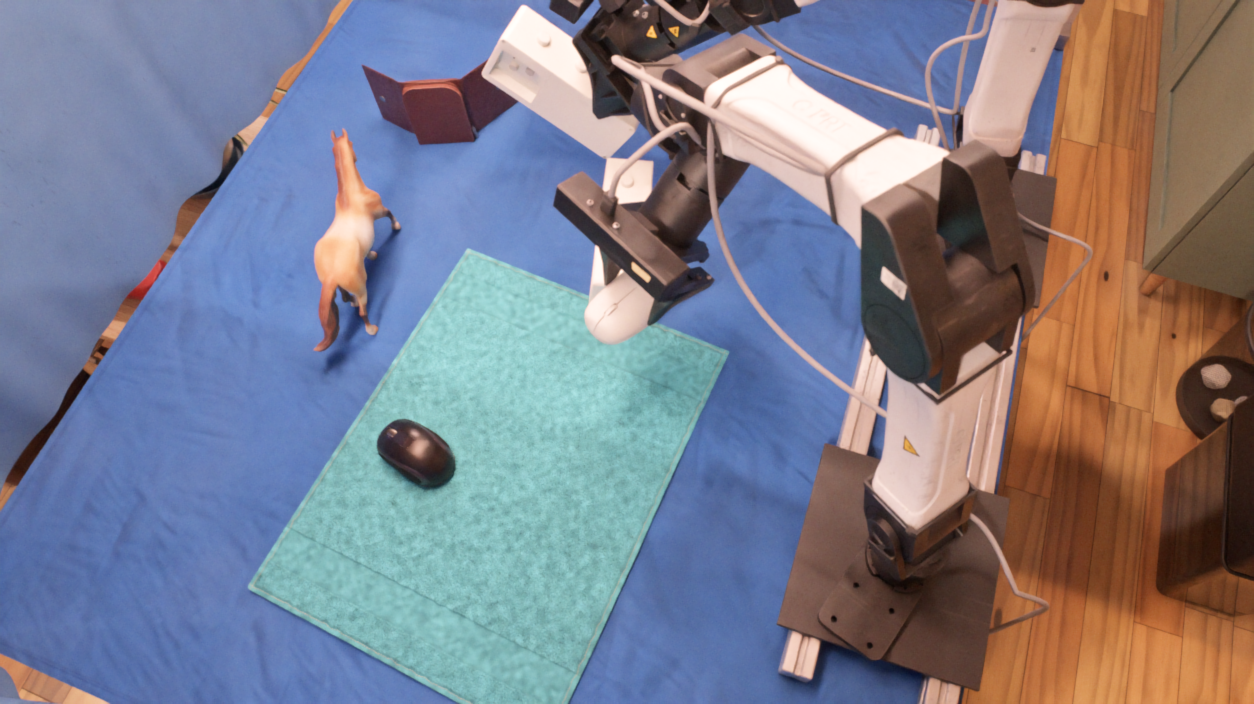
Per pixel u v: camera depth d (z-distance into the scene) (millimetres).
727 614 837
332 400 950
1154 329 1807
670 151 734
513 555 863
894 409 613
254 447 925
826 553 827
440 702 804
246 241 1051
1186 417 1695
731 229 1046
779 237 1040
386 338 984
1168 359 1774
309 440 928
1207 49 1741
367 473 905
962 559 821
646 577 855
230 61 1061
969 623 794
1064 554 1591
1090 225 1932
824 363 961
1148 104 2098
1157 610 1540
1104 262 1886
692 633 829
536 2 1235
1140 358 1776
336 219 918
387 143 1118
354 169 929
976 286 501
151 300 1014
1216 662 1496
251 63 1104
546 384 950
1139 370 1763
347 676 815
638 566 860
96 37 862
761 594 845
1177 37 1946
